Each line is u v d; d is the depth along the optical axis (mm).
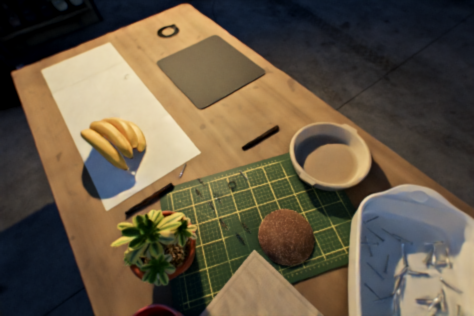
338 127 637
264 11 2560
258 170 626
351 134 624
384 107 1748
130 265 418
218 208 575
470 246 467
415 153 1526
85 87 842
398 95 1805
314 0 2634
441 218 498
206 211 572
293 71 2012
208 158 657
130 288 494
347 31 2287
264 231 535
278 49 2187
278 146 667
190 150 674
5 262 1286
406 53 2067
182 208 579
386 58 2044
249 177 616
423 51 2070
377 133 1625
